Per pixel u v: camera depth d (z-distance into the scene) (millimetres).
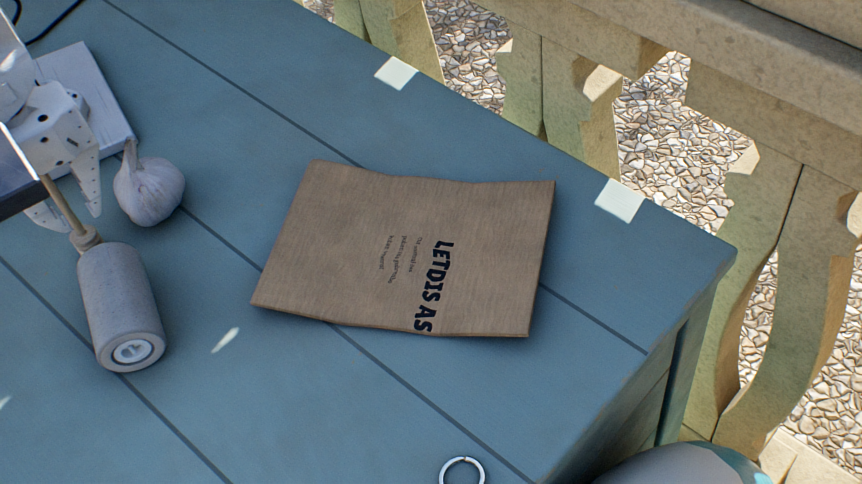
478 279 630
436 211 678
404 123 753
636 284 633
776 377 849
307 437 568
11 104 486
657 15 586
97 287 598
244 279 653
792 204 680
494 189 687
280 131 754
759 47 545
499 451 555
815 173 642
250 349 613
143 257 671
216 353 612
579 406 573
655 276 636
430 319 616
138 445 570
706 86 654
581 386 582
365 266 649
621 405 674
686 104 682
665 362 720
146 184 662
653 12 587
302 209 673
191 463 560
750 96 631
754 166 699
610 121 838
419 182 698
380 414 576
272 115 767
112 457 566
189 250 674
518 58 798
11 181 441
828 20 525
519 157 720
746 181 698
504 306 608
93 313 589
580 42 719
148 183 663
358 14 942
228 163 732
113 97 774
